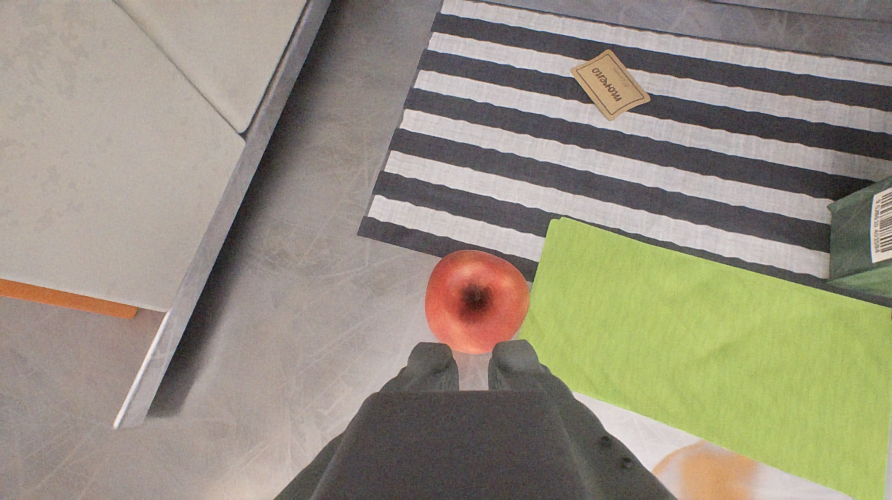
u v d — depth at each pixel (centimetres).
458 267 28.4
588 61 38.4
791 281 32.3
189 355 34.2
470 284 28.7
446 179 36.7
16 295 22.8
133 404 29.5
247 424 32.4
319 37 41.9
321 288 34.9
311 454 31.5
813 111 35.9
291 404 32.6
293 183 37.7
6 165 18.8
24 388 29.8
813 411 29.8
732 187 34.6
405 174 37.1
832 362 30.4
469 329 27.5
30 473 32.7
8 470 32.9
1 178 18.7
